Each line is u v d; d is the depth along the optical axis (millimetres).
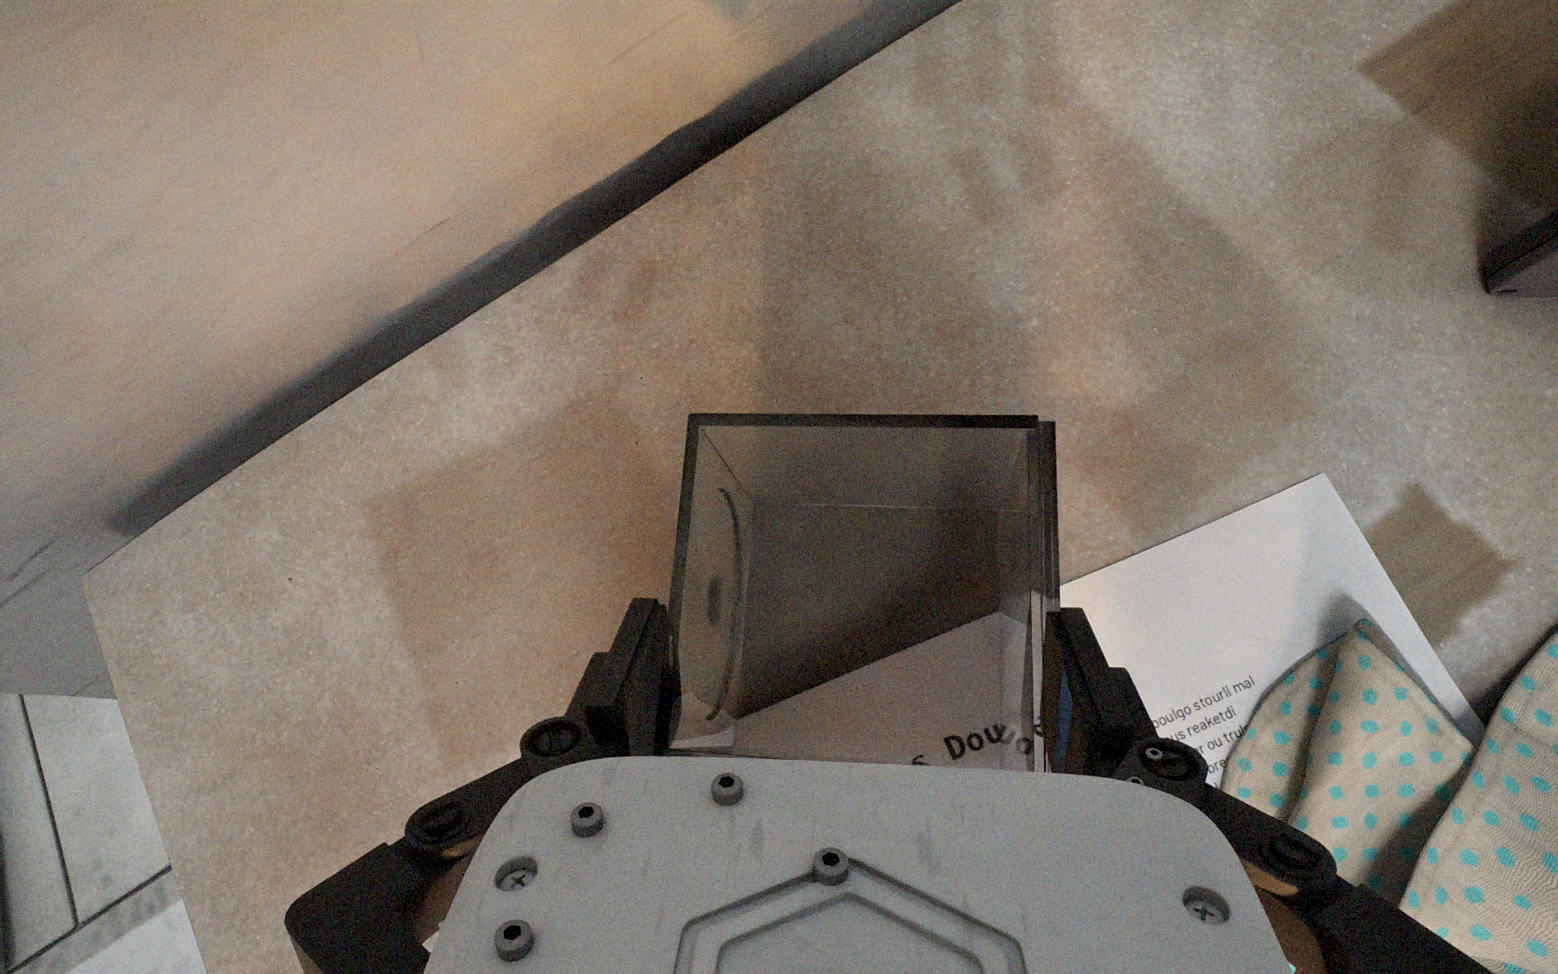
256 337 297
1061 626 177
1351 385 250
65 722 1266
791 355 284
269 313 291
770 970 96
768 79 328
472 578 282
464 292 334
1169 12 296
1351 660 216
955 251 285
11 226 219
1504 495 234
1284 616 236
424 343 346
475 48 252
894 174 297
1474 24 275
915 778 121
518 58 263
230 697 285
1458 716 221
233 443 333
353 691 278
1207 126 282
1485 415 241
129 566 307
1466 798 202
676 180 346
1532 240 232
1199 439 254
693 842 112
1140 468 254
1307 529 241
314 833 267
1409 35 278
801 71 334
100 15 192
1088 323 270
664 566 271
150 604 301
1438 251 256
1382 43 279
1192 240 271
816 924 101
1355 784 208
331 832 266
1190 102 285
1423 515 236
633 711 165
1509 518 232
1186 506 249
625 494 281
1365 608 232
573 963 97
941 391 272
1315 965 122
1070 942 96
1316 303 259
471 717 268
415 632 280
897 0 329
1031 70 299
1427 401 245
